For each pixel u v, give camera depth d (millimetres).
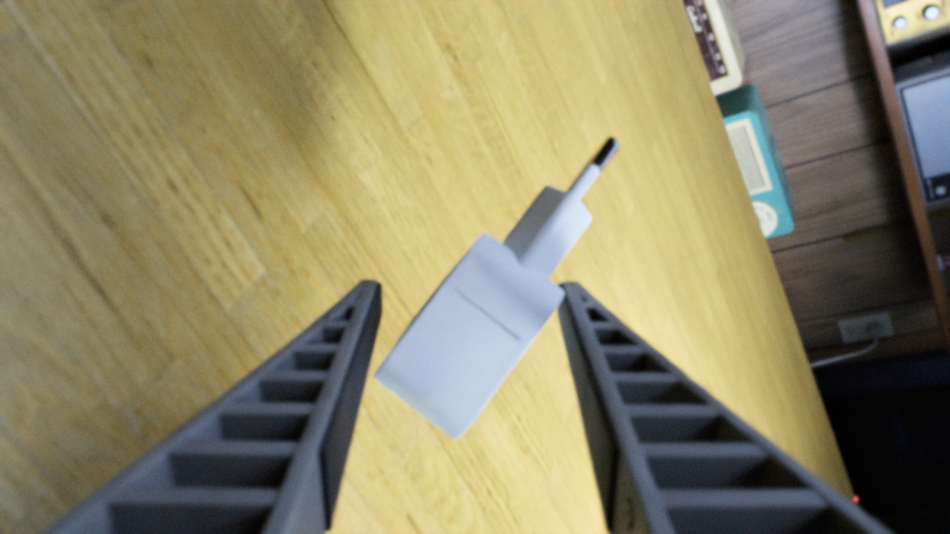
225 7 242
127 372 183
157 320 194
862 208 1589
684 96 839
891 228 1564
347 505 237
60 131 182
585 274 457
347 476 240
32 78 179
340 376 128
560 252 164
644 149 640
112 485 97
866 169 1543
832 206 1610
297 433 117
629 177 583
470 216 350
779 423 875
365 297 164
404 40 336
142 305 191
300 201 252
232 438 117
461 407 152
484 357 154
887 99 1226
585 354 138
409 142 319
